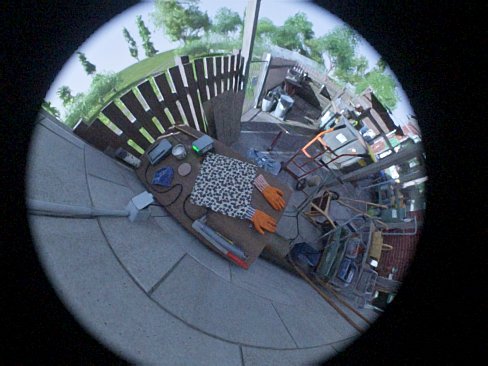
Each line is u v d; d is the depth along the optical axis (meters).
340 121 1.163
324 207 1.072
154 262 0.183
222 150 0.618
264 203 0.527
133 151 0.550
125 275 0.096
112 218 0.176
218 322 0.111
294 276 0.875
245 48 0.498
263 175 0.576
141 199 0.280
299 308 0.237
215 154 0.606
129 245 0.164
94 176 0.202
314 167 1.642
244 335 0.088
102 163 0.293
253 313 0.170
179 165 0.580
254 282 0.380
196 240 0.499
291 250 1.188
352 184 1.589
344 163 1.576
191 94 0.648
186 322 0.087
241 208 0.502
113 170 0.357
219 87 0.817
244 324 0.122
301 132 1.936
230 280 0.314
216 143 0.634
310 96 2.385
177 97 0.581
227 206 0.516
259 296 0.275
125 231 0.187
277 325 0.128
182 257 0.296
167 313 0.084
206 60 0.463
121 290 0.067
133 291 0.082
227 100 0.867
